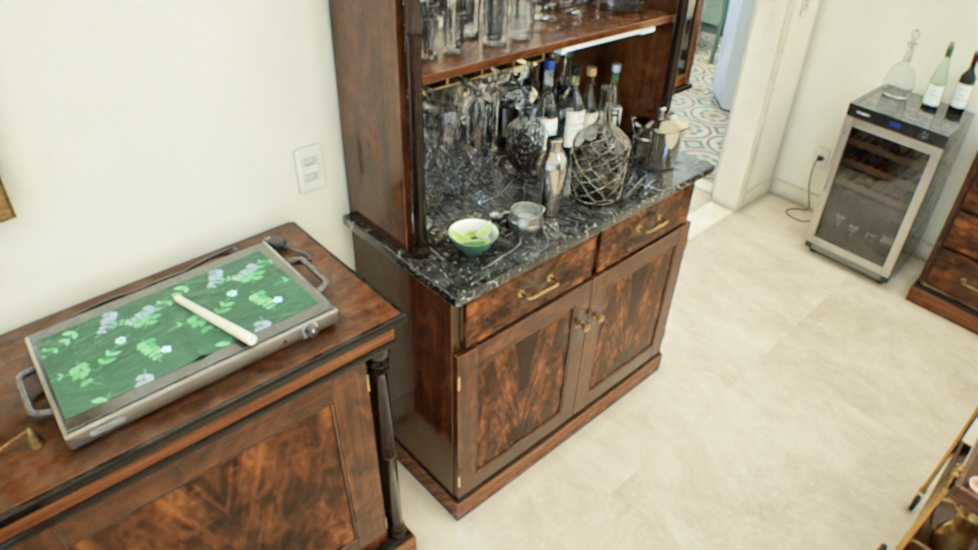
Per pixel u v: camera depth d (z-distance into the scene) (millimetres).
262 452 1341
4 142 1141
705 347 2734
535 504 2097
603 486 2158
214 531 1350
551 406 2138
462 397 1733
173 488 1213
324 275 1474
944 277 2856
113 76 1226
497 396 1868
